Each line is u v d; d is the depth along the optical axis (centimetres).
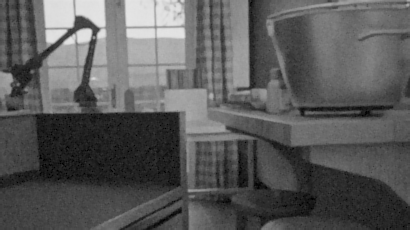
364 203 123.6
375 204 117.9
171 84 236.3
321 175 151.9
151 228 139.2
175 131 154.2
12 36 379.0
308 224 114.7
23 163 171.5
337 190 140.1
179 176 155.8
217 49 396.4
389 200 111.2
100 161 167.5
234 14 410.2
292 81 93.0
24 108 383.8
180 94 238.7
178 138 154.1
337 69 84.8
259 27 334.0
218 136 200.2
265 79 322.5
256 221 135.2
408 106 113.0
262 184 385.3
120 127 162.3
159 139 157.0
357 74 84.2
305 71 88.6
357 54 82.8
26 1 378.1
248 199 143.0
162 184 158.6
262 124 95.2
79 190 154.2
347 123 78.7
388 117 85.1
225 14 395.2
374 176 85.3
